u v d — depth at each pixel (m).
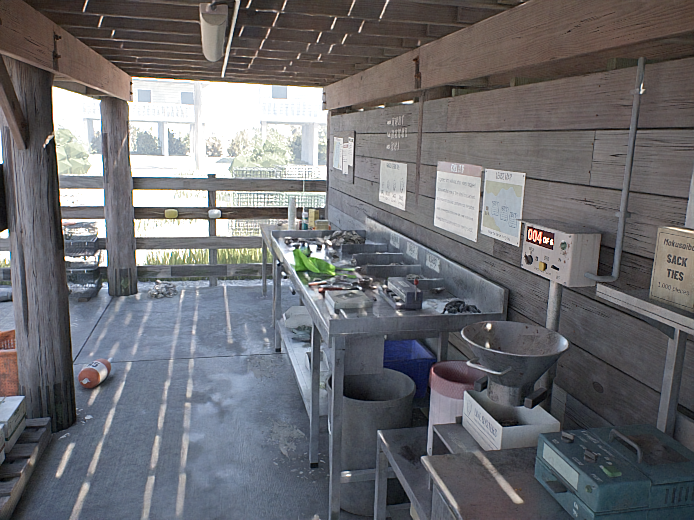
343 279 3.208
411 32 3.114
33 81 2.960
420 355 3.372
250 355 4.554
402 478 2.097
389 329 2.377
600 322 1.931
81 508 2.654
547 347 1.844
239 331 5.112
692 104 1.553
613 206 1.860
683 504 1.222
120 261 6.042
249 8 2.542
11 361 3.547
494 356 1.689
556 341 1.825
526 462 1.467
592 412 1.980
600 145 1.918
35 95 2.975
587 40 1.919
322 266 3.396
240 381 4.069
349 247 4.026
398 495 2.702
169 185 6.288
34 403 3.243
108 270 6.071
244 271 6.645
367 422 2.543
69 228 5.734
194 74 5.570
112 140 5.803
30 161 3.009
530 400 1.728
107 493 2.768
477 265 2.818
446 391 2.082
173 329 5.115
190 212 6.390
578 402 2.055
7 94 2.726
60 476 2.895
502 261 2.578
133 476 2.910
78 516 2.599
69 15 3.111
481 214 2.769
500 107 2.573
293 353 3.870
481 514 1.256
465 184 2.933
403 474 2.086
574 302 2.068
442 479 1.382
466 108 2.914
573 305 2.074
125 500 2.719
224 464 3.037
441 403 2.114
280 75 5.352
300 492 2.816
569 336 2.100
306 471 2.994
